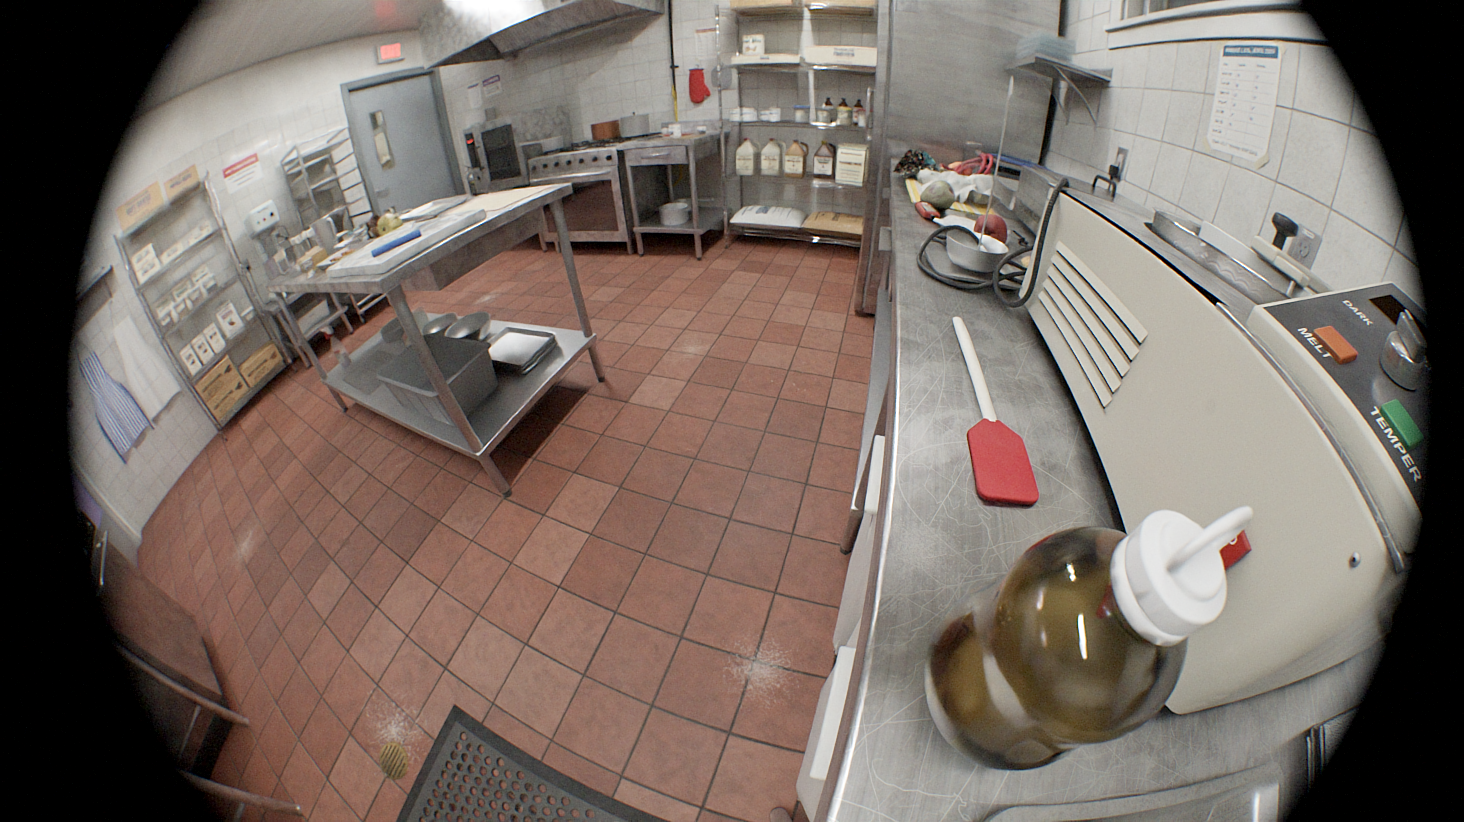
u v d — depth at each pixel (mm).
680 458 1472
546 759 695
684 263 2871
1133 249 221
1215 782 60
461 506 1279
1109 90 778
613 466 1442
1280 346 93
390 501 1267
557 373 1483
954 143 1476
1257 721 76
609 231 2899
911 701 163
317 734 533
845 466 1427
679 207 2937
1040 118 1248
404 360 1331
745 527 1251
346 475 1349
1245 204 357
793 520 1265
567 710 805
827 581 1101
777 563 1153
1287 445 81
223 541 916
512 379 1447
